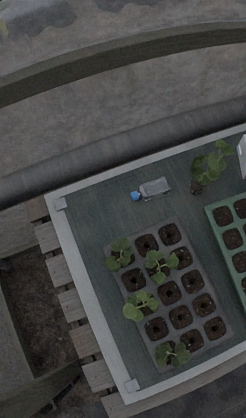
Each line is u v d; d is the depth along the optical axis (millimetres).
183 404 1450
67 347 1542
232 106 234
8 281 1638
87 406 1442
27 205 941
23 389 614
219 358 791
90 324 841
